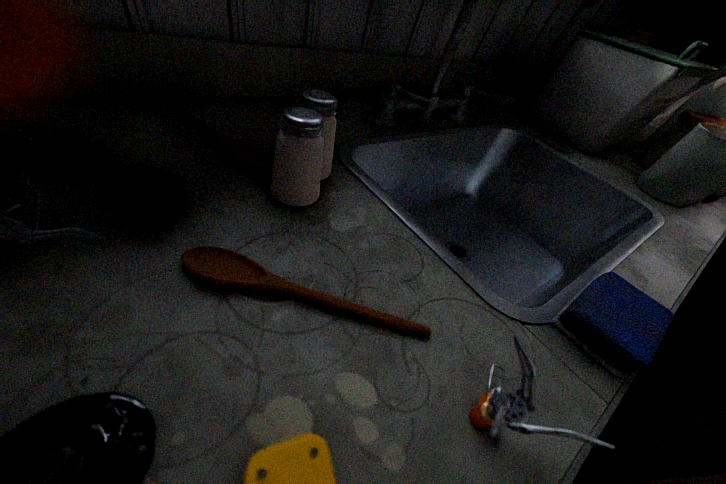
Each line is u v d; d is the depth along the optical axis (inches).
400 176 23.57
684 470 44.15
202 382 7.79
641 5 39.70
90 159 11.83
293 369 8.53
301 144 11.04
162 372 7.74
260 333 9.04
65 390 7.09
